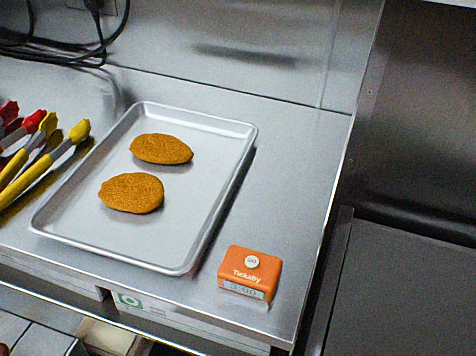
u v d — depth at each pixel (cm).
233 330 50.0
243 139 73.3
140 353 101.1
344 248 86.0
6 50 93.2
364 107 77.6
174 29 80.3
